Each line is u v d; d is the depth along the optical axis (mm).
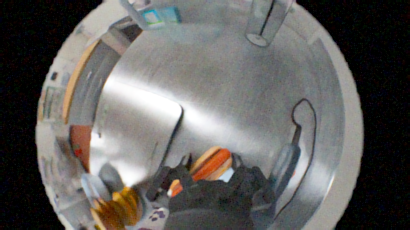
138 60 204
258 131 175
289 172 109
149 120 180
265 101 172
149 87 199
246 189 179
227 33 175
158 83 196
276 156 171
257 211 108
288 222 120
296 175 163
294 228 87
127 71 208
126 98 187
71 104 317
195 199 79
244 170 119
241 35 171
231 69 178
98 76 485
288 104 165
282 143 169
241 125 179
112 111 193
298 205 128
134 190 194
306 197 117
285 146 130
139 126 183
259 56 169
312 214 66
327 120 118
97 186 166
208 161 159
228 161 154
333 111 91
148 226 105
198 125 188
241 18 165
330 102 101
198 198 79
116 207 128
